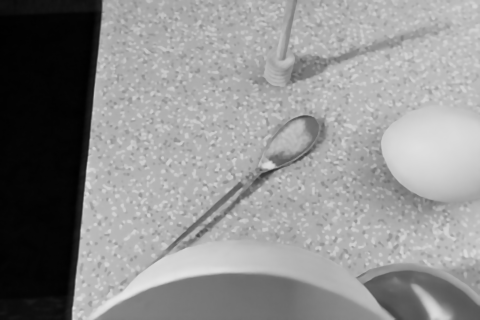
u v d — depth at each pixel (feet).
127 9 1.259
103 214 1.041
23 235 3.989
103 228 1.029
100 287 0.981
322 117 1.138
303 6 1.267
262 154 1.099
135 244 1.016
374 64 1.197
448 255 1.012
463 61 1.203
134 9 1.259
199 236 1.024
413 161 0.926
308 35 1.230
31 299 3.806
